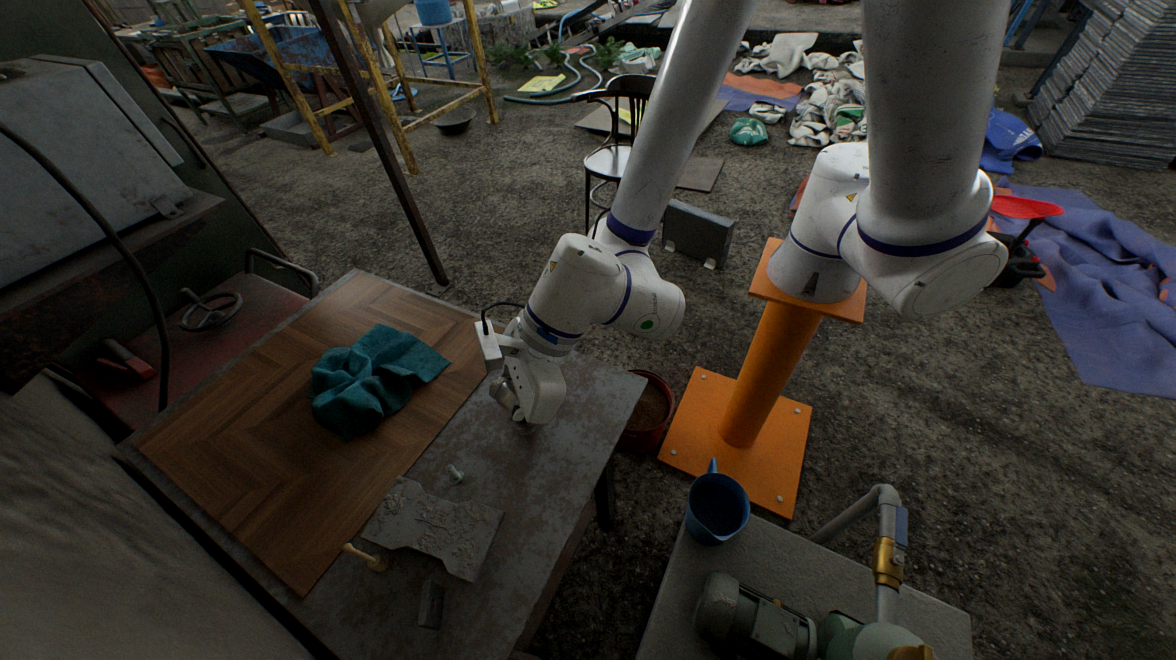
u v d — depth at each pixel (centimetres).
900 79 41.2
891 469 142.0
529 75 489.7
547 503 65.0
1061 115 280.3
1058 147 272.5
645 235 65.5
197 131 439.1
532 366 59.9
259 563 61.8
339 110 440.6
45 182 70.3
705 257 222.3
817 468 144.1
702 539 103.5
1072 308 184.8
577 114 391.6
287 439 76.1
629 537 133.2
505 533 62.4
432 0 443.1
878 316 190.5
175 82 414.1
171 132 110.9
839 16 584.0
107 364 100.2
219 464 73.4
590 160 222.8
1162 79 230.9
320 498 67.8
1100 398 154.3
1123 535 123.1
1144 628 108.1
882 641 66.6
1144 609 110.8
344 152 368.9
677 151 55.7
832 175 72.2
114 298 79.3
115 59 98.0
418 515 61.4
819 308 87.1
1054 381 160.7
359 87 151.1
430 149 359.4
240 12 510.5
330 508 66.6
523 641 100.0
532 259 239.3
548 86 446.0
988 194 52.4
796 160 299.0
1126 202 237.2
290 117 420.6
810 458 146.8
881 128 47.2
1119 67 235.7
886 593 76.2
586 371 82.4
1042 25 440.3
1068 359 167.2
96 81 72.2
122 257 77.8
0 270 68.9
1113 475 135.1
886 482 139.1
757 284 93.6
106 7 549.8
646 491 142.9
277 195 319.8
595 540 133.3
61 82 68.5
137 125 78.1
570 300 54.5
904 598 96.2
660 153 55.9
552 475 68.1
